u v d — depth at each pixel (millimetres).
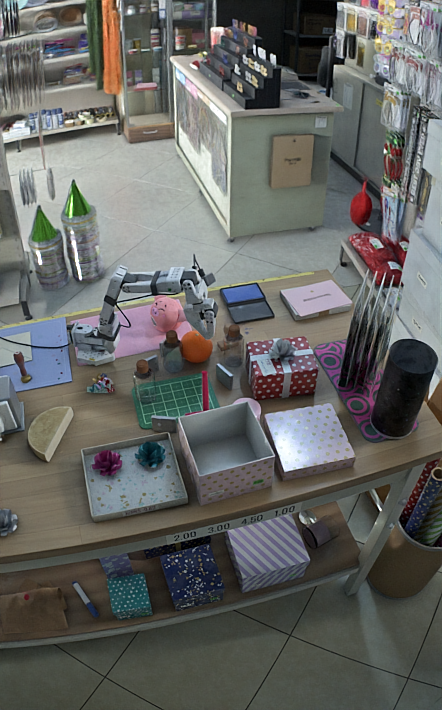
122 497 1006
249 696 1436
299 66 6486
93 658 1520
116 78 4404
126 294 2991
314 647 1567
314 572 1528
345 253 3152
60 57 4320
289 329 1384
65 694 1404
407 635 1574
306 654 1548
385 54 2834
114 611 1343
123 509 986
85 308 2897
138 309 1442
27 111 4869
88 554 1034
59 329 1374
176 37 4144
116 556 1398
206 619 1653
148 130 4703
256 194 3180
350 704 1394
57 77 4734
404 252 2866
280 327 1390
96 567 1531
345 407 1186
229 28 3245
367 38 3377
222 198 3384
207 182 3687
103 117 4829
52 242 2846
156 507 982
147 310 1439
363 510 1977
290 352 1168
